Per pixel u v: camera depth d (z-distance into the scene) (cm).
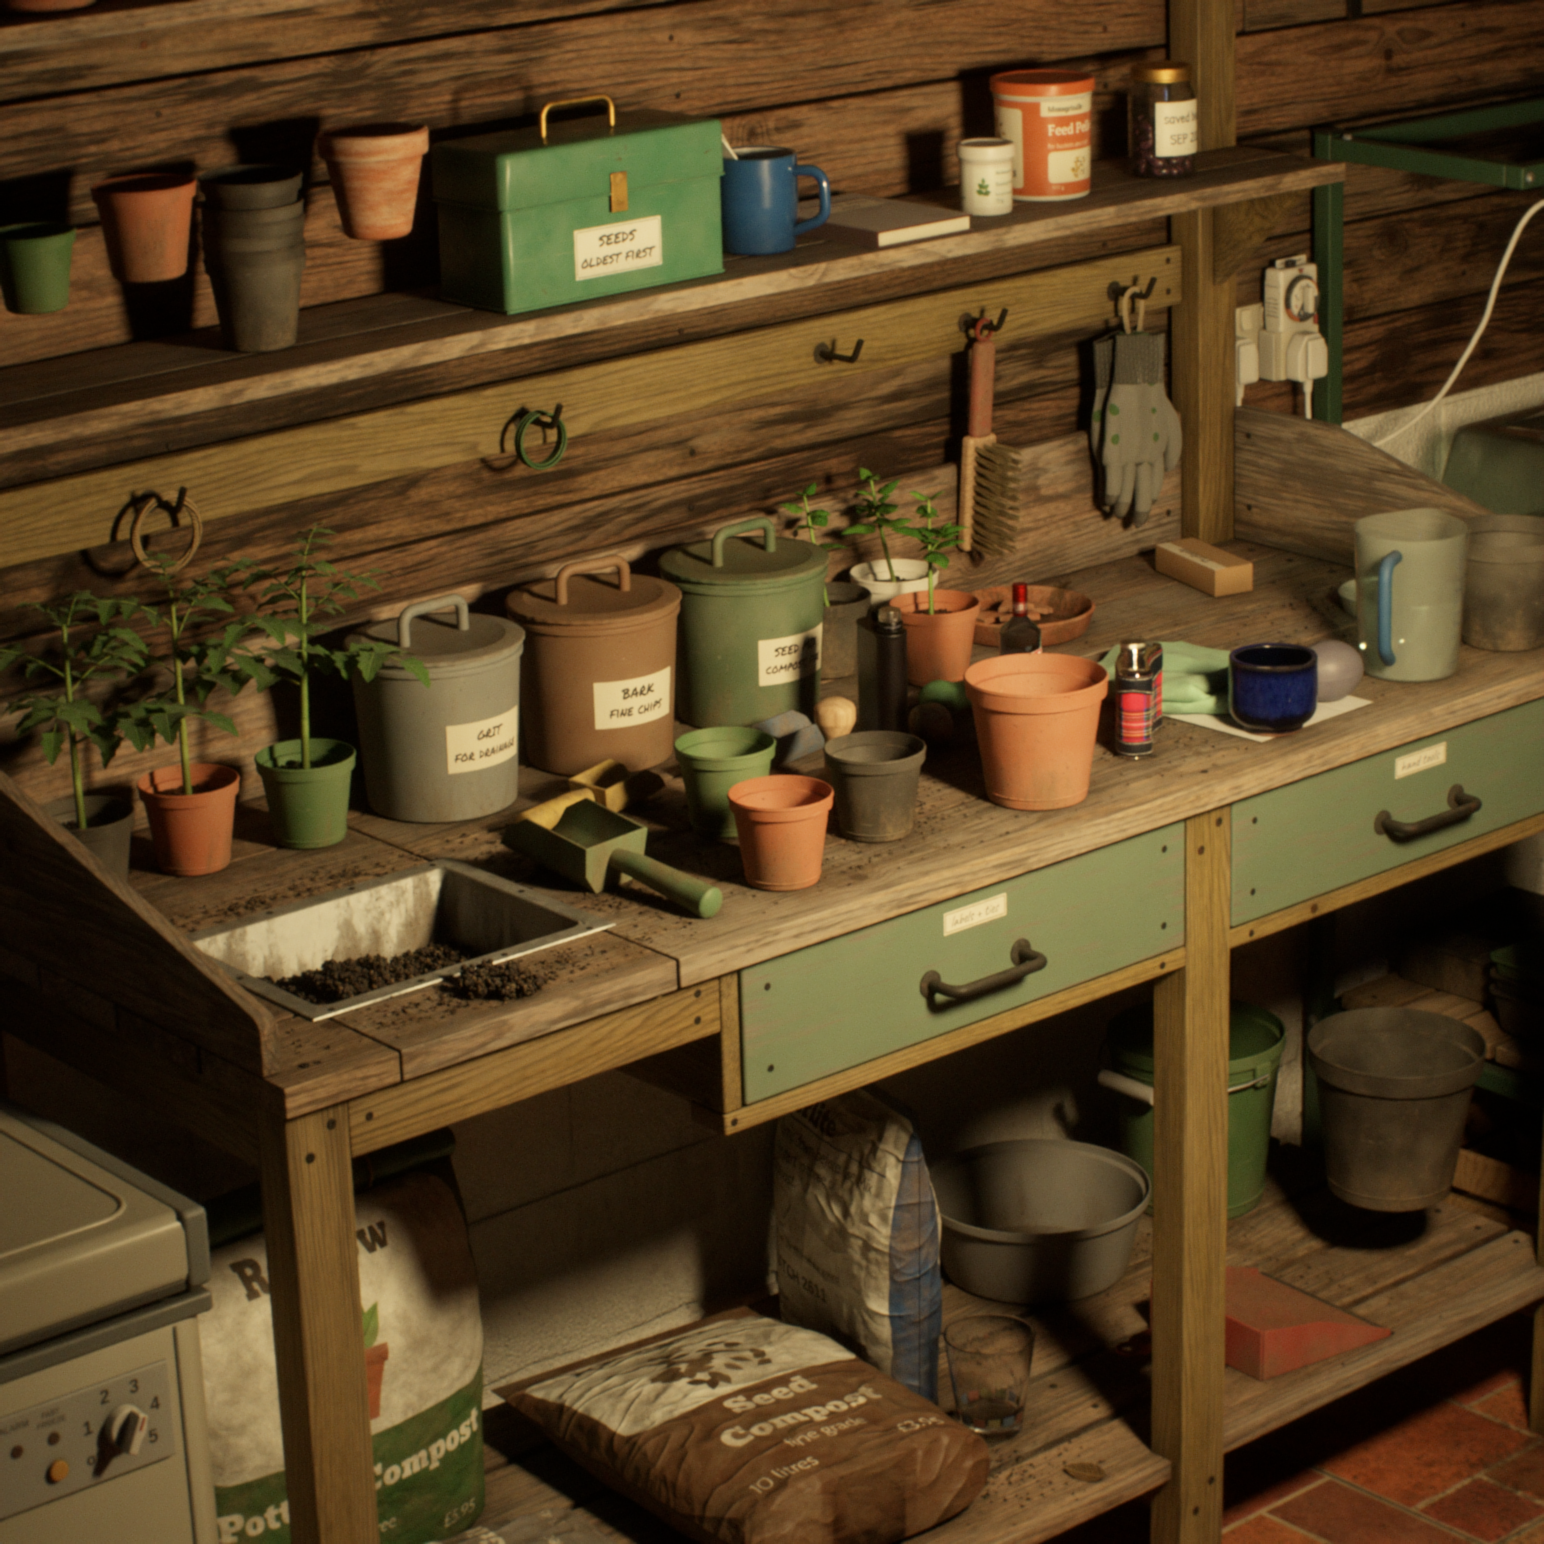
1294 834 379.0
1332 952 477.5
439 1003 320.2
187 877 350.6
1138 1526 418.1
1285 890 379.9
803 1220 403.2
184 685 362.6
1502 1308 421.4
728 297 370.4
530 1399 392.0
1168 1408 388.3
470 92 373.6
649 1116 416.4
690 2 389.3
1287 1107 485.5
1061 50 422.8
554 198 358.6
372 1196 369.8
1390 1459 429.7
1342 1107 418.1
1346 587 420.6
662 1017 330.9
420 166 352.3
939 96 412.8
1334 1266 430.5
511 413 380.4
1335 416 457.3
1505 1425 436.2
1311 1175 453.3
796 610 382.2
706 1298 428.1
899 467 420.3
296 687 370.9
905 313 411.1
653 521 399.8
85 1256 290.8
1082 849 357.2
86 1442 294.0
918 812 361.4
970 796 365.2
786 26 397.2
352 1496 319.5
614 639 368.9
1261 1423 398.0
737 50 393.7
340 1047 312.0
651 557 395.9
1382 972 492.1
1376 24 454.9
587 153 359.9
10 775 352.2
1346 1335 410.3
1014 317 421.4
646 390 390.7
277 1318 314.9
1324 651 385.8
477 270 360.6
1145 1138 440.4
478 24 372.6
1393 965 493.3
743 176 378.3
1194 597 425.6
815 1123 401.9
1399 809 388.7
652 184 365.6
